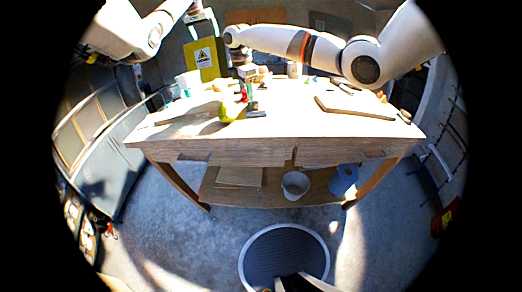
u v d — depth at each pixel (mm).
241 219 872
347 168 679
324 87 559
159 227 730
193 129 306
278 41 179
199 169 1296
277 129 276
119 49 57
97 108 576
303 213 872
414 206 521
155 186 1087
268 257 471
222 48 1695
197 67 1658
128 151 946
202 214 895
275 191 815
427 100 409
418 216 403
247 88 358
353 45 106
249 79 318
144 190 1025
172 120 349
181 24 1333
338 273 426
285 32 163
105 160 584
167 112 391
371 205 774
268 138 262
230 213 913
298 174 764
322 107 356
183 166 1336
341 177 637
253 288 328
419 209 449
